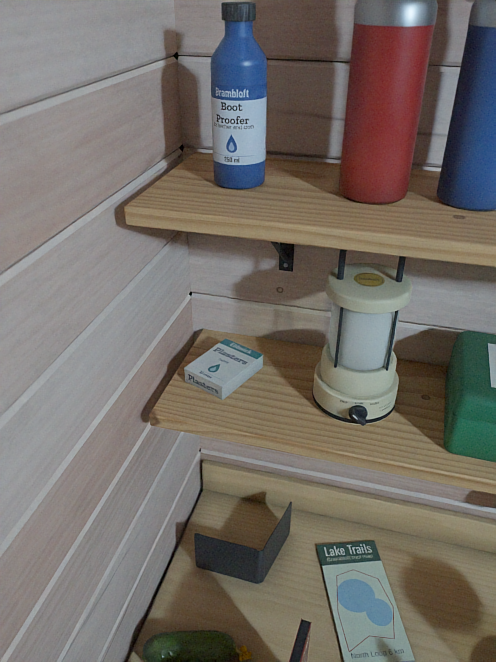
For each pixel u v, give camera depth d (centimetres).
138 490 84.2
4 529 52.7
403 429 75.6
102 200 61.6
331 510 109.8
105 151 60.4
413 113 57.6
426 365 87.8
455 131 58.4
